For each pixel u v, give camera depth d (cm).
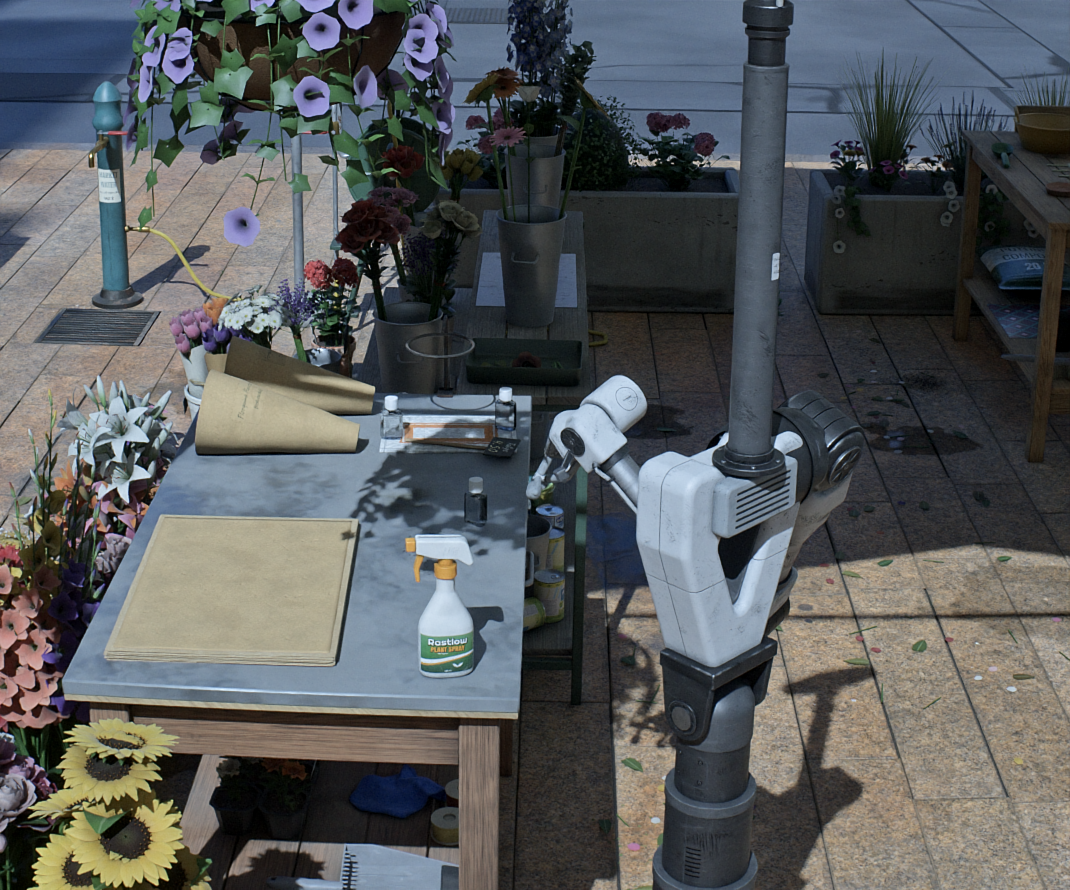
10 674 302.6
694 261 683.0
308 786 311.0
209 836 310.5
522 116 515.0
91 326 667.0
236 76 205.0
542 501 481.6
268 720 260.9
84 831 229.2
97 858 226.8
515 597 283.6
